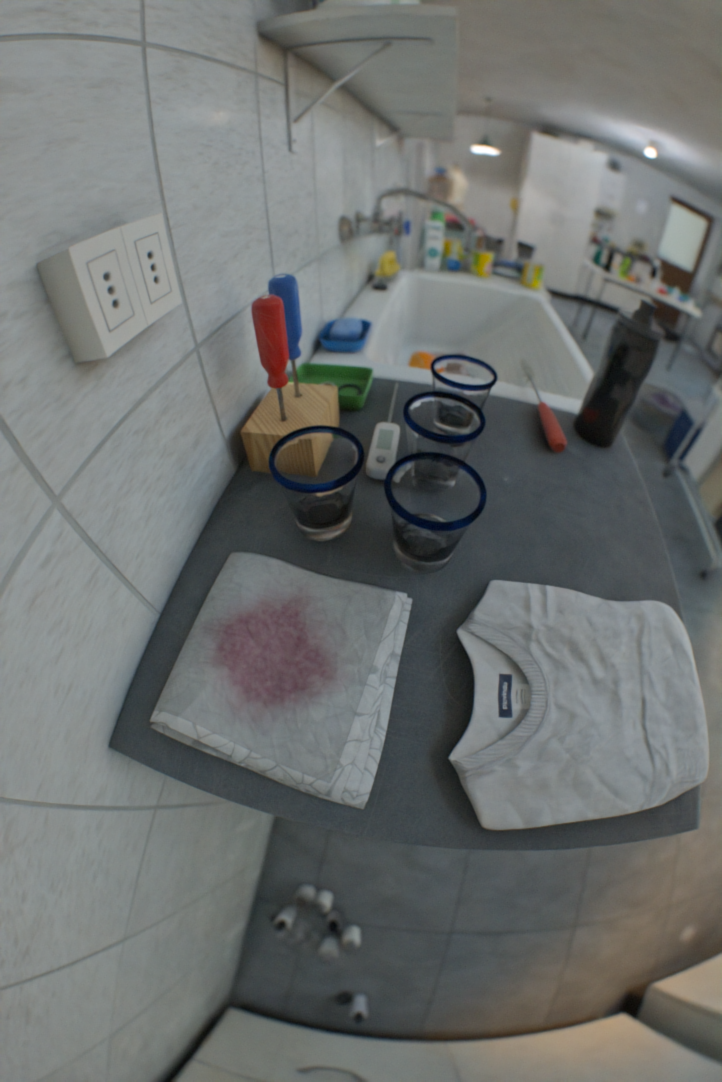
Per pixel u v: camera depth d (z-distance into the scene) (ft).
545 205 9.269
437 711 0.920
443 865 2.597
